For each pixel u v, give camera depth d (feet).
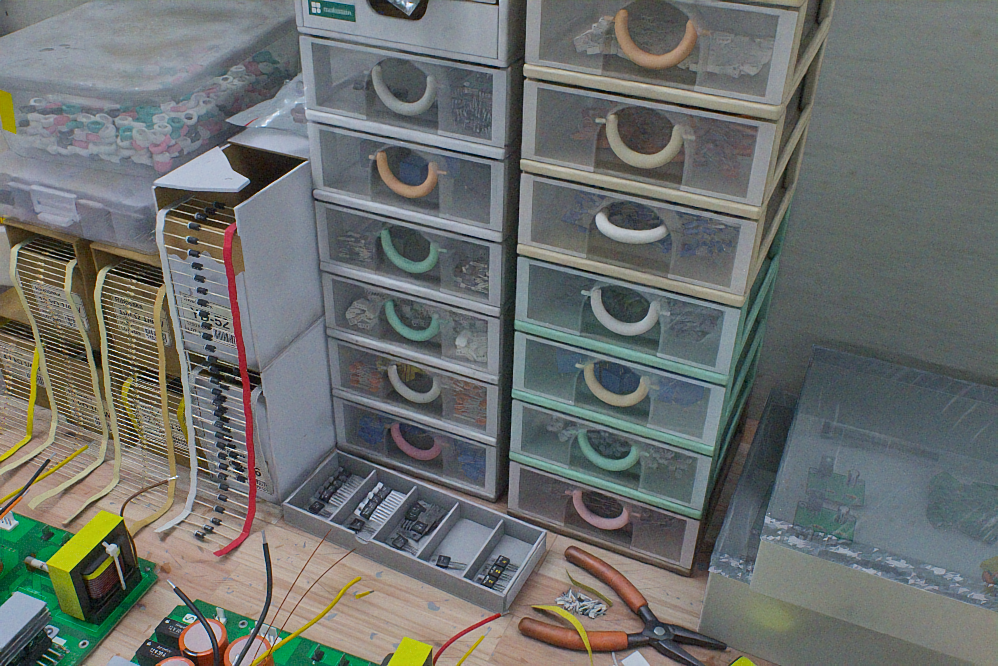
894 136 2.400
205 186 2.129
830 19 2.184
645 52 1.820
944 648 1.902
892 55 2.307
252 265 2.212
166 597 2.350
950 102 2.306
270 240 2.254
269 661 1.995
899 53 2.298
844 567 1.898
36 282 2.569
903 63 2.306
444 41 1.988
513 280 2.322
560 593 2.389
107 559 2.241
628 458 2.343
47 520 2.554
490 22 1.923
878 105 2.378
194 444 2.527
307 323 2.502
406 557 2.387
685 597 2.388
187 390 2.449
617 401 2.262
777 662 2.225
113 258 2.477
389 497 2.616
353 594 2.371
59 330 2.603
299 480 2.672
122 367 2.619
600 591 2.397
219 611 2.263
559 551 2.505
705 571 2.459
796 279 2.706
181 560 2.450
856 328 2.706
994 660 1.868
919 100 2.333
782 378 2.888
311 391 2.610
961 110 2.305
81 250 2.444
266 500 2.635
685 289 2.014
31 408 2.799
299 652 2.211
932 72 2.289
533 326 2.236
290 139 2.402
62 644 2.214
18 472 2.704
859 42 2.323
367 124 2.176
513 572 2.431
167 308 2.401
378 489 2.641
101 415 2.707
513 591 2.334
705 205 1.899
